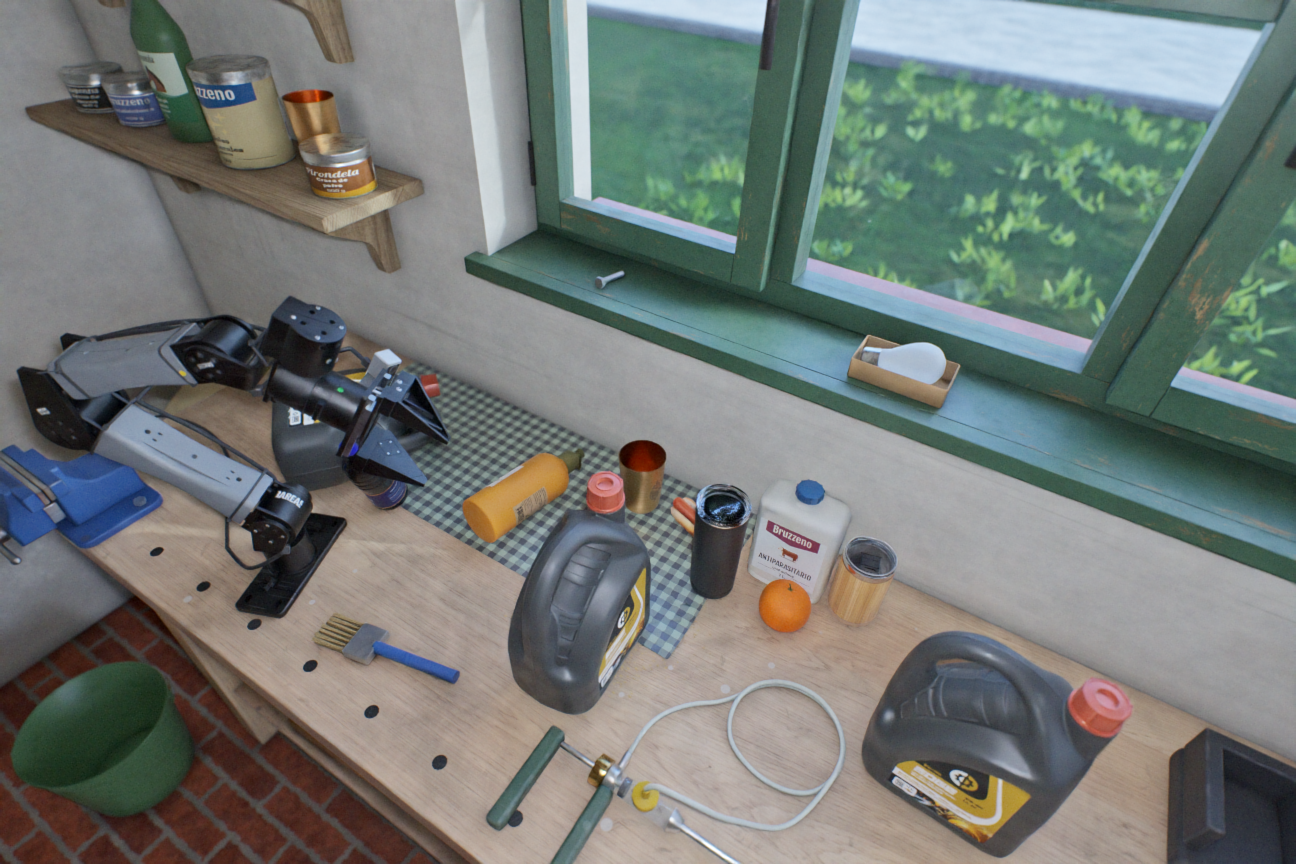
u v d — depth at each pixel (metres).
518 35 1.036
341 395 0.801
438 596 1.017
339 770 1.428
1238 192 0.674
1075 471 0.808
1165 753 0.881
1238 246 0.697
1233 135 0.680
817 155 0.912
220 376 0.769
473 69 0.986
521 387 1.321
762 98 0.868
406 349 1.464
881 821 0.805
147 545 1.066
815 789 0.824
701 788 0.825
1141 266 0.783
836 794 0.826
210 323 0.776
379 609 0.996
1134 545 0.836
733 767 0.846
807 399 0.938
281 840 1.544
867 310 0.992
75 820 1.557
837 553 0.982
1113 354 0.850
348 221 1.051
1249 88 0.655
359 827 1.570
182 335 0.775
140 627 1.933
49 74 1.420
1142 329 0.818
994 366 0.938
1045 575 0.928
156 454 0.875
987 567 0.972
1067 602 0.933
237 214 1.524
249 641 0.948
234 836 1.546
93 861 1.498
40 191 1.479
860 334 1.019
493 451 1.257
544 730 0.871
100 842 1.526
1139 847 0.795
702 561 0.977
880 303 1.001
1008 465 0.833
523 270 1.126
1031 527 0.898
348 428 0.805
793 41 0.811
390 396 0.791
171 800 1.597
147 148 1.198
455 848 0.794
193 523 1.103
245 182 1.103
